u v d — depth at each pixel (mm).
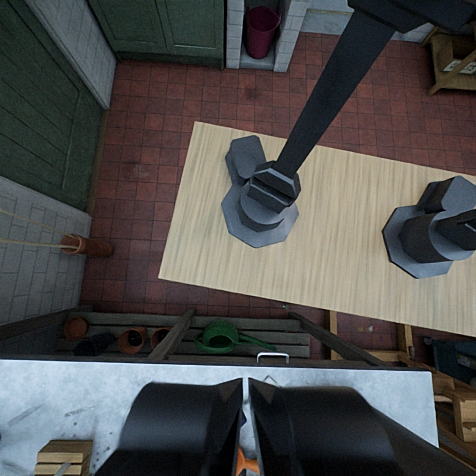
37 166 1053
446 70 1639
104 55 1478
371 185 558
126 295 1360
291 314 1335
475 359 1076
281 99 1647
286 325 1167
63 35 1111
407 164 573
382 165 569
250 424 473
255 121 1605
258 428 78
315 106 234
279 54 1551
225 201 523
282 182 352
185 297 1375
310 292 506
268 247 519
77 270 1309
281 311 1388
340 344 787
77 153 1316
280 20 1519
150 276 1386
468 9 106
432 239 454
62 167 1215
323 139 1607
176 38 1434
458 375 1166
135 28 1385
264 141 565
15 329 835
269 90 1655
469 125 1687
